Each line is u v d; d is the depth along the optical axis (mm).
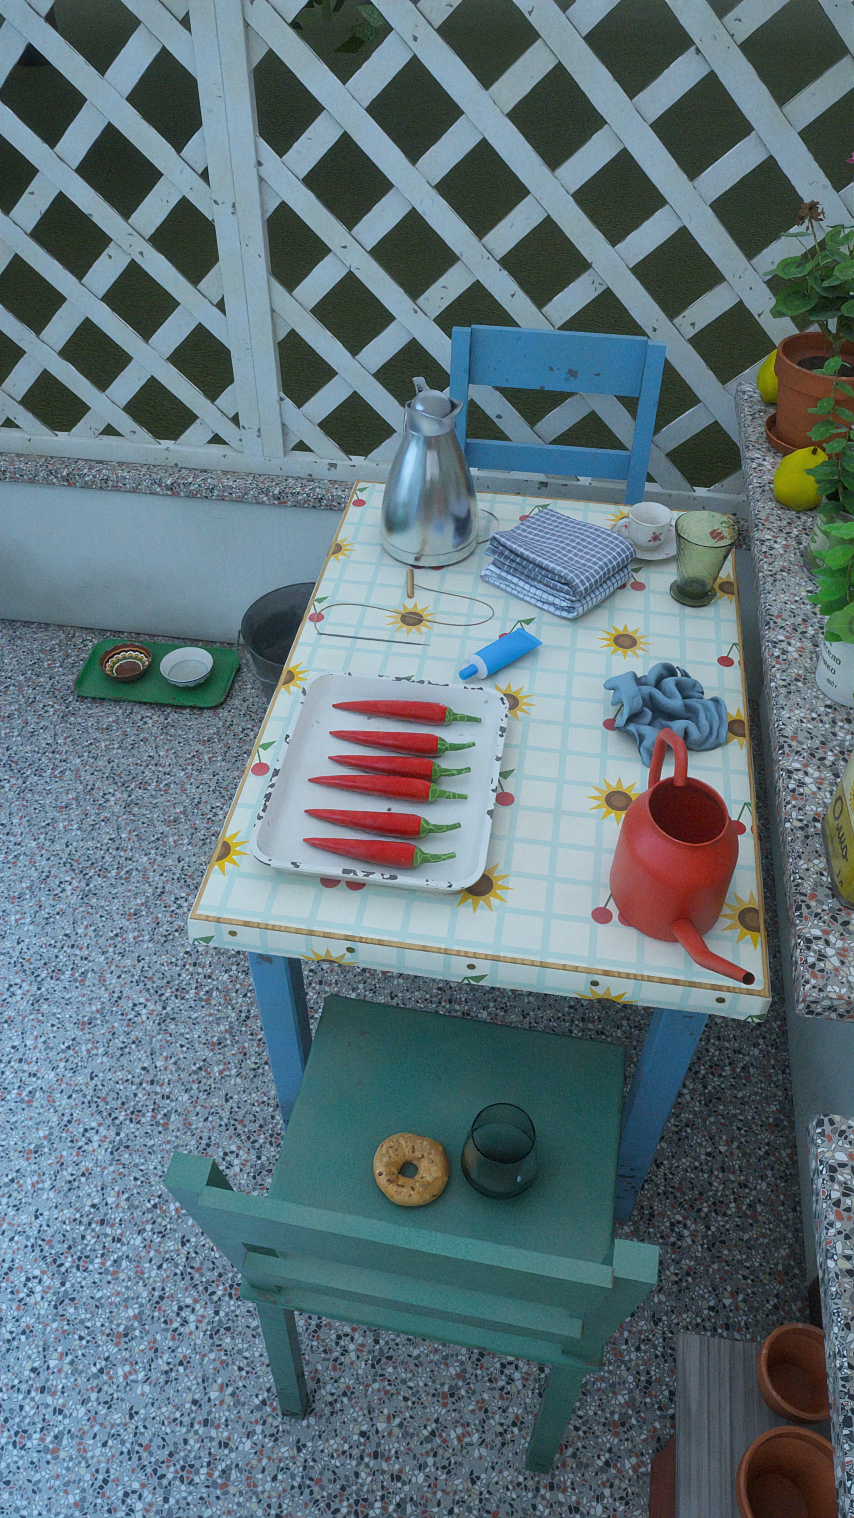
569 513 1684
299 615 2385
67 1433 1420
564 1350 1087
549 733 1334
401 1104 1291
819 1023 1671
